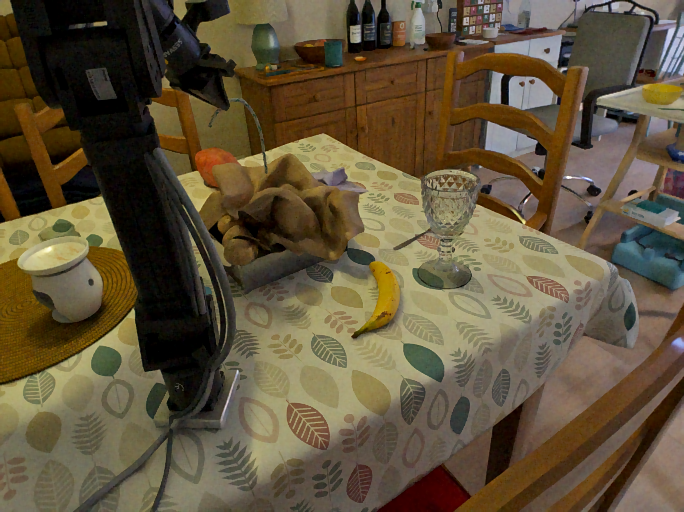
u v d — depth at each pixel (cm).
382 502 62.7
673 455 130.8
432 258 81.7
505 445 99.5
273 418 54.3
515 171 124.0
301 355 63.3
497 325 65.7
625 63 225.2
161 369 51.9
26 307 75.5
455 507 74.6
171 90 120.8
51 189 112.8
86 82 35.5
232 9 229.8
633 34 219.4
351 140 248.1
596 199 268.8
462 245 84.8
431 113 263.6
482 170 314.5
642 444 43.7
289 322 69.3
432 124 271.5
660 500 120.2
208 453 50.8
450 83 131.0
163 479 47.7
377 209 99.1
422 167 281.7
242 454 50.4
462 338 63.9
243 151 264.4
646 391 25.9
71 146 127.8
